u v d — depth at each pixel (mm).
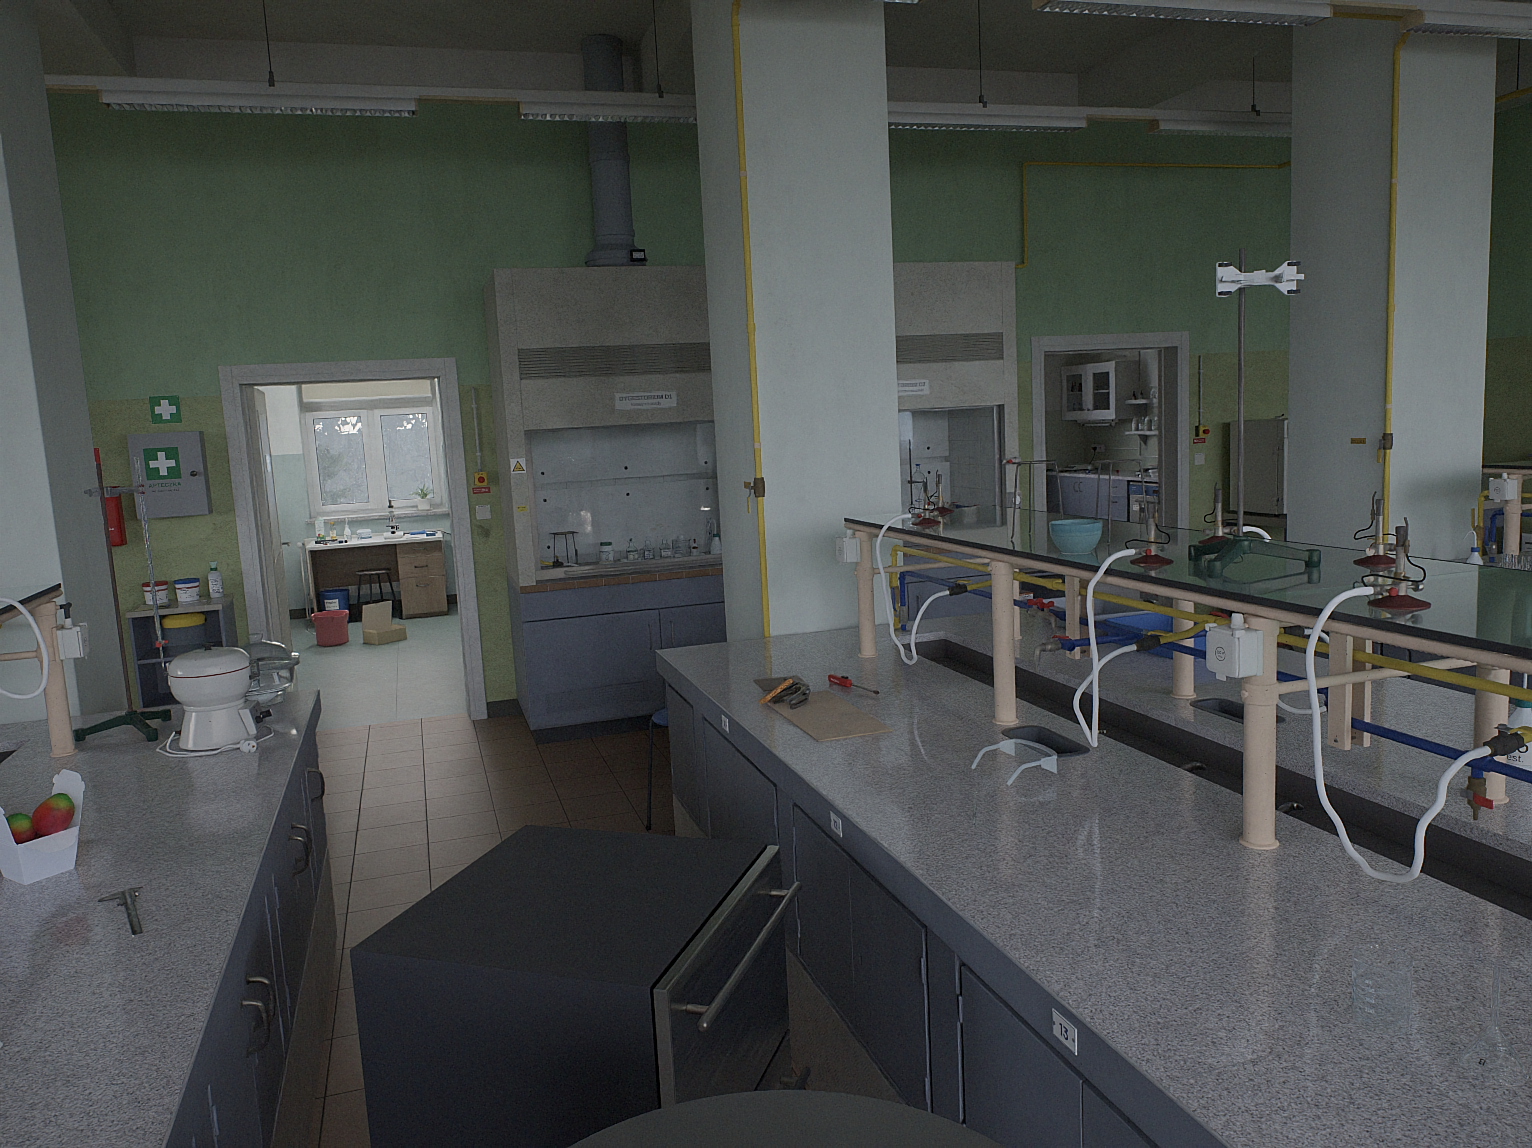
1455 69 5061
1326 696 2291
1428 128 5055
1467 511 5381
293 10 5611
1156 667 3525
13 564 3609
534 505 5976
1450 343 5233
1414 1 4518
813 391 4339
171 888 2187
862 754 2799
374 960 1914
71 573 3756
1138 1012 1564
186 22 5694
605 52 6207
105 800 2758
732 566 4780
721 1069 1961
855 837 2345
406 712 7026
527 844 2370
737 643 4245
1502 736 1731
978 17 6251
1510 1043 1445
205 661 3138
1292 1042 1473
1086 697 3389
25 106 3737
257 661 3245
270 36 5955
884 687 3458
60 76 4592
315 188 6174
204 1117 1714
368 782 5651
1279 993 1594
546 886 2149
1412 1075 1390
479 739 6325
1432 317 5185
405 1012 1909
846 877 2494
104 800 2758
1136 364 12141
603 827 4845
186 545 6189
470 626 6682
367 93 4937
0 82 3508
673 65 5947
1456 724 2783
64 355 3910
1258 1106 1346
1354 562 2377
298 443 10739
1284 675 2401
